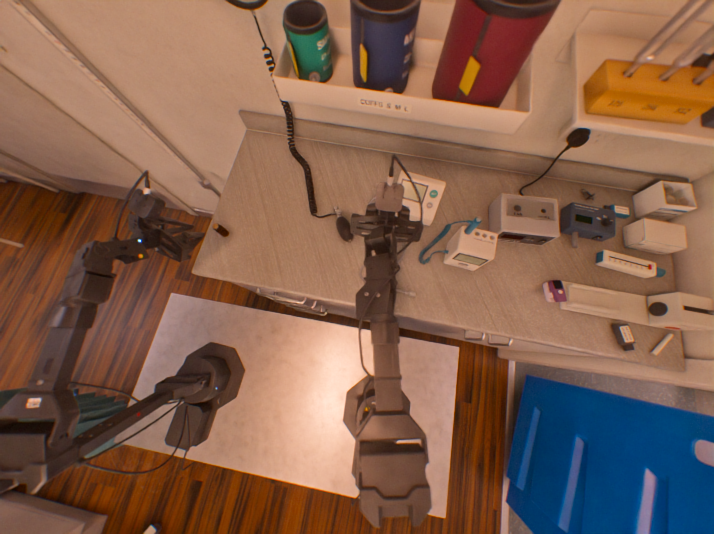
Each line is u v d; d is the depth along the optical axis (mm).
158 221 555
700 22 403
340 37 465
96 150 1198
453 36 352
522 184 756
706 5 283
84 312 401
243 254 711
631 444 739
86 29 625
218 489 1329
